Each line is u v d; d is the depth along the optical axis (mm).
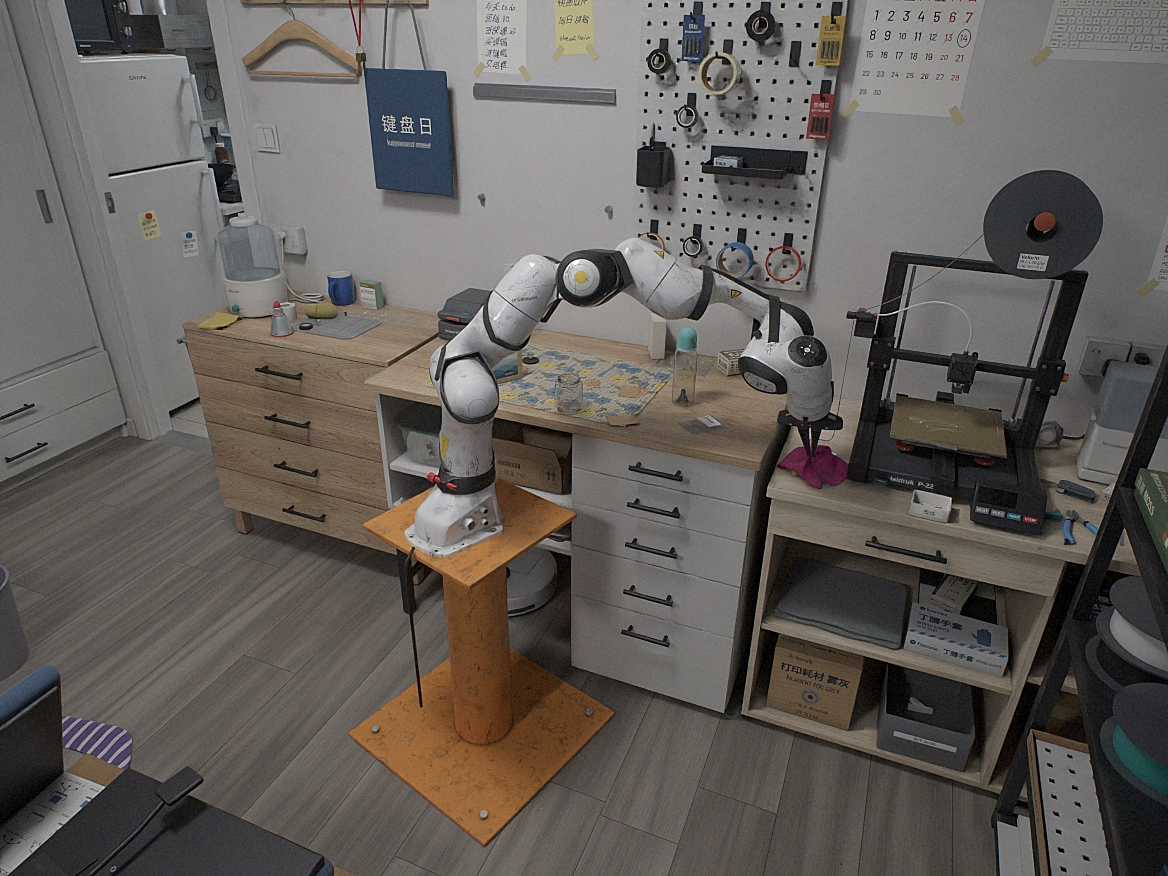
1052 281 1655
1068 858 1416
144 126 3228
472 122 2252
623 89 2051
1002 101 1746
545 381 2073
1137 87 1646
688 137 2018
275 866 1296
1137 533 1271
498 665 1907
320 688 2180
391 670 2244
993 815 1815
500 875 1709
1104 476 1744
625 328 2339
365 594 2539
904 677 2149
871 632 1873
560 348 2290
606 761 1975
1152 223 1734
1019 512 1577
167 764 1953
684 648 2034
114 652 2295
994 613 1971
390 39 2243
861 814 1850
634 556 1971
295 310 2484
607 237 2240
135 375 3314
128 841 1287
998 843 1727
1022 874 1639
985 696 2018
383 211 2495
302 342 2311
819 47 1797
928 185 1872
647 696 2167
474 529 1699
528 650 2321
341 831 1797
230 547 2756
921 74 1783
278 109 2487
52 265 3058
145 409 3388
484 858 1743
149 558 2695
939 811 1859
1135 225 1747
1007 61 1712
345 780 1918
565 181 2219
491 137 2249
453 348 1610
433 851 1756
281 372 2365
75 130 2889
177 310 3543
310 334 2371
